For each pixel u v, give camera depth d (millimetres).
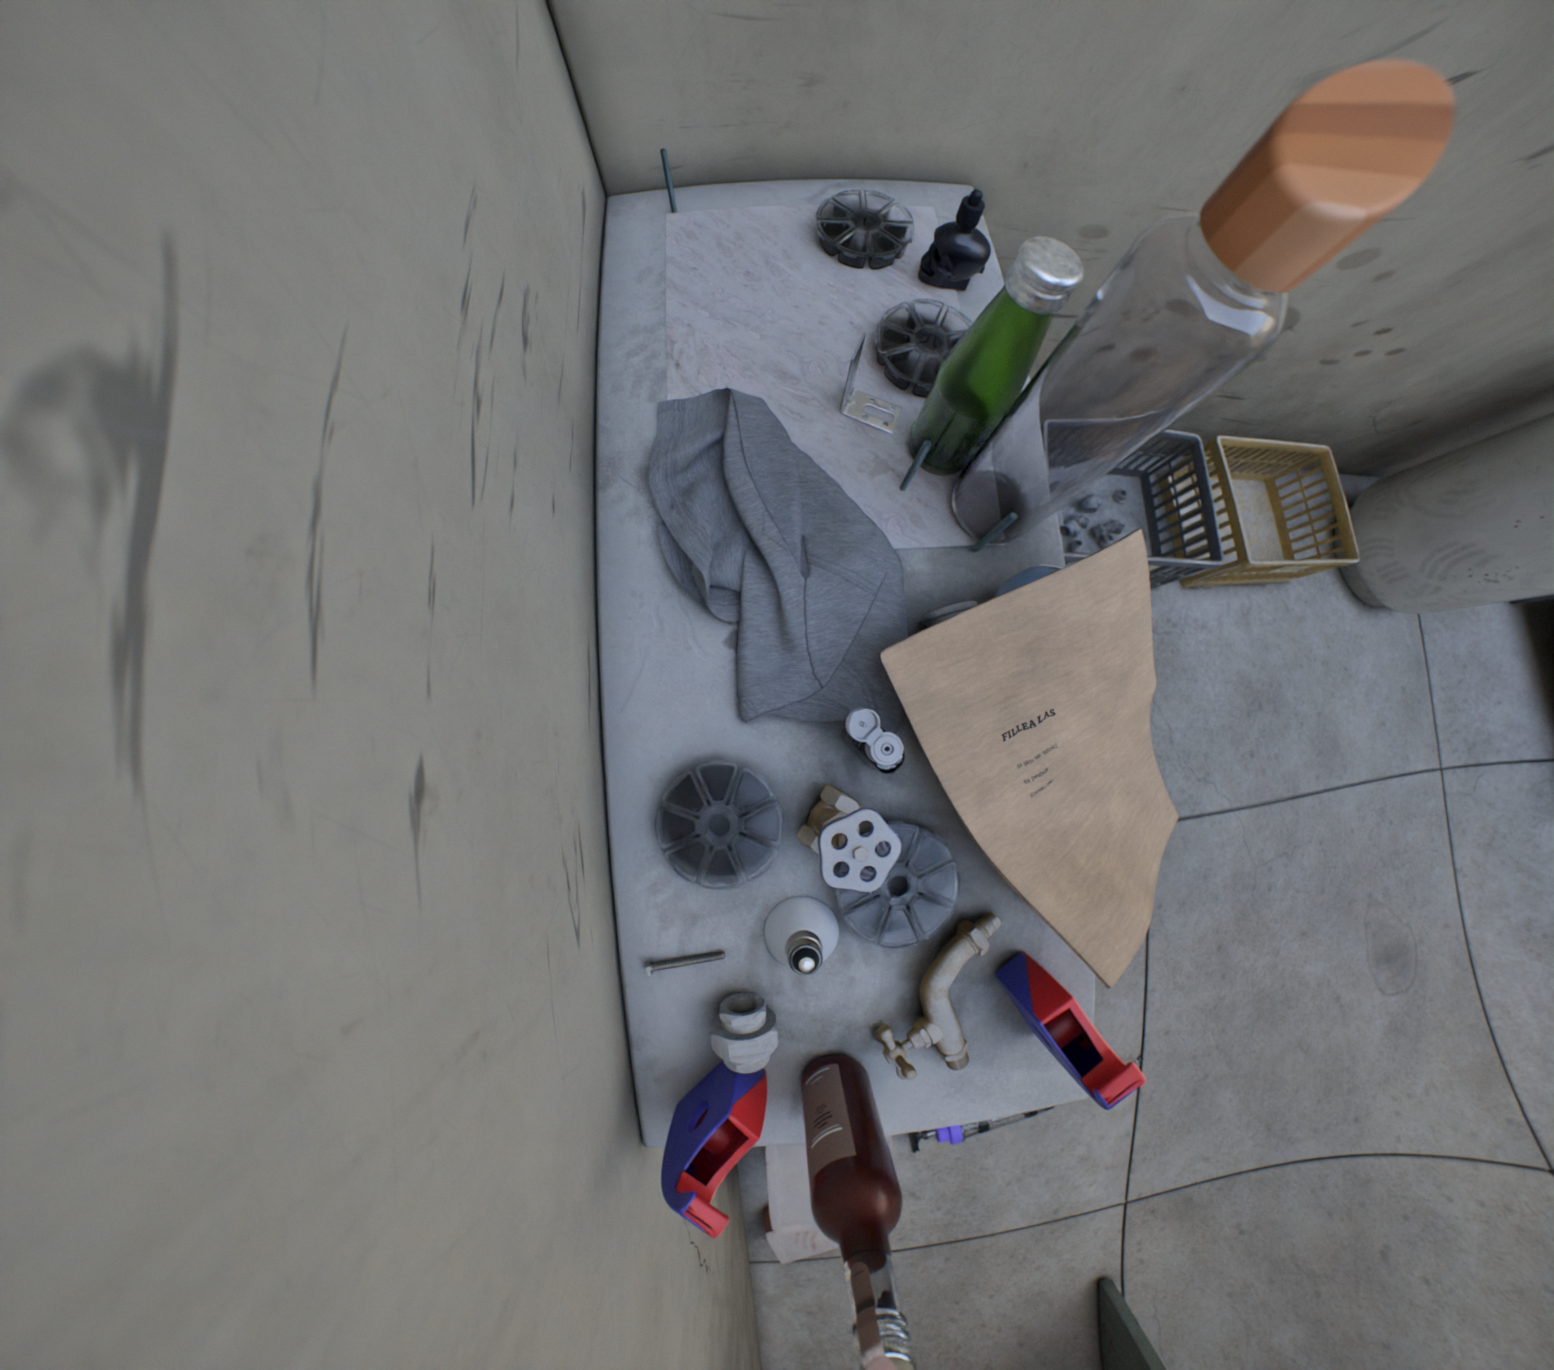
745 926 388
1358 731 1015
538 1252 193
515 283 265
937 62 320
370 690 159
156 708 84
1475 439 888
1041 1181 940
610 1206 290
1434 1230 924
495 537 252
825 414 418
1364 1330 909
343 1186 108
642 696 401
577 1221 240
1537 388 748
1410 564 850
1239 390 775
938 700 345
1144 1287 913
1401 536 851
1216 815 1003
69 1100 67
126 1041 72
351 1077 122
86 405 73
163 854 82
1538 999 963
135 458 79
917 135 389
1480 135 398
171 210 86
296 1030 108
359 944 139
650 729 399
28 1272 66
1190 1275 915
